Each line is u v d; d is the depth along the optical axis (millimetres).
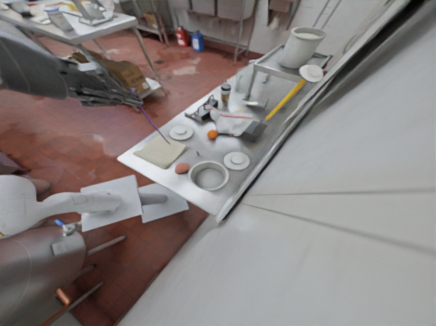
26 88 129
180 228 1112
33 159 1401
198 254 344
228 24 2112
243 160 501
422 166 67
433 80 103
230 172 492
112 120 1668
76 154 1434
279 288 83
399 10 299
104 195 549
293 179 189
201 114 569
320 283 67
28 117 1678
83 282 946
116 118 1685
